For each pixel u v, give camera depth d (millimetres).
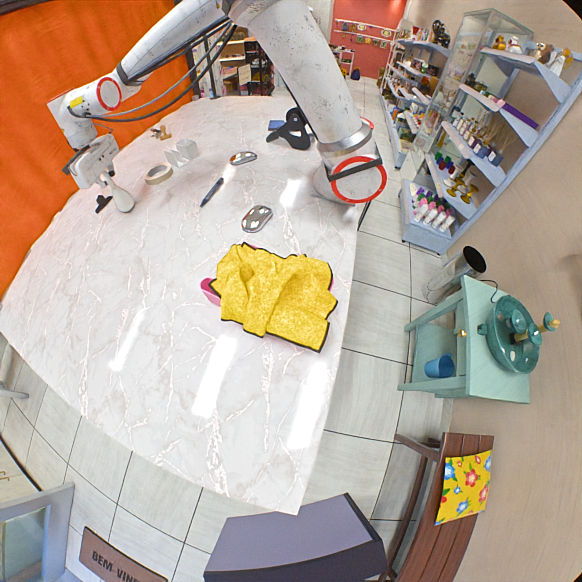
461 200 1074
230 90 3210
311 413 345
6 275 445
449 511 429
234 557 480
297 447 319
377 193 386
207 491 862
